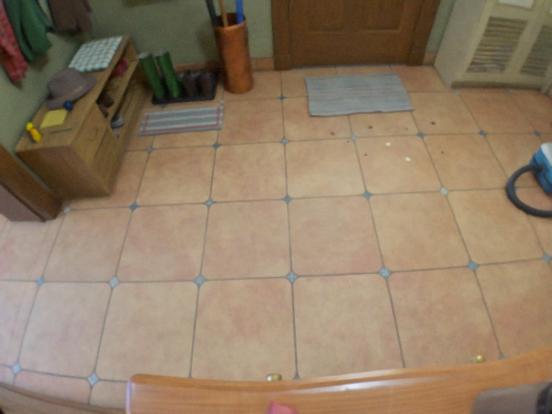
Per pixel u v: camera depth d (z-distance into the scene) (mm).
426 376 469
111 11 1911
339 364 1182
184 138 1971
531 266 1348
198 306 1346
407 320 1261
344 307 1311
